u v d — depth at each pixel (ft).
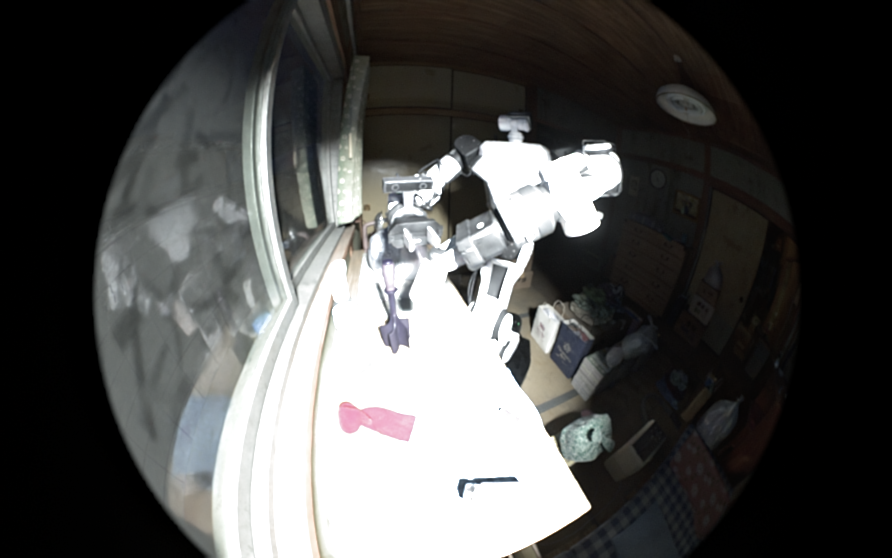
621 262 8.014
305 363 1.134
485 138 6.501
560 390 4.263
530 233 1.046
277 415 0.770
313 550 0.313
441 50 3.719
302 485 0.545
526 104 6.036
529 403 1.529
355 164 3.127
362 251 4.218
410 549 0.629
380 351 1.994
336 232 3.340
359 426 1.289
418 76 4.752
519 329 4.542
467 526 0.774
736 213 2.485
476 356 1.977
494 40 2.985
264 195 1.013
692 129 2.749
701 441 1.693
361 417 1.353
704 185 3.671
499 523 0.777
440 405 1.528
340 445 1.174
